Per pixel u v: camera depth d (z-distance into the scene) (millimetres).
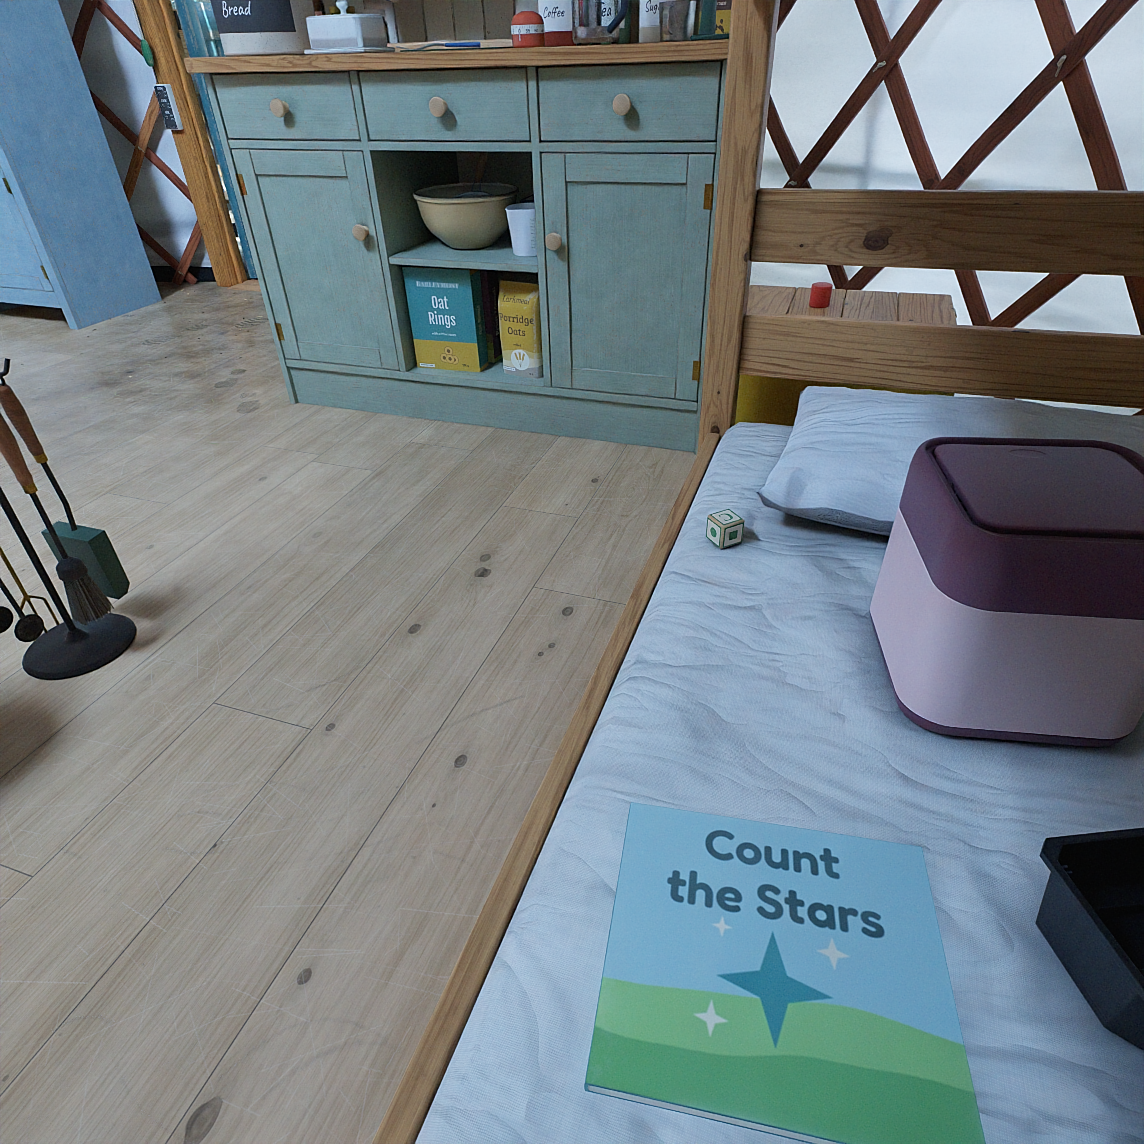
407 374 2065
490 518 1672
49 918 920
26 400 2345
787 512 923
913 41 1637
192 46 3034
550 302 1812
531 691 1214
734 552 911
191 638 1354
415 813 1026
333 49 1658
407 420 2137
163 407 2269
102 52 3056
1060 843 499
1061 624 576
